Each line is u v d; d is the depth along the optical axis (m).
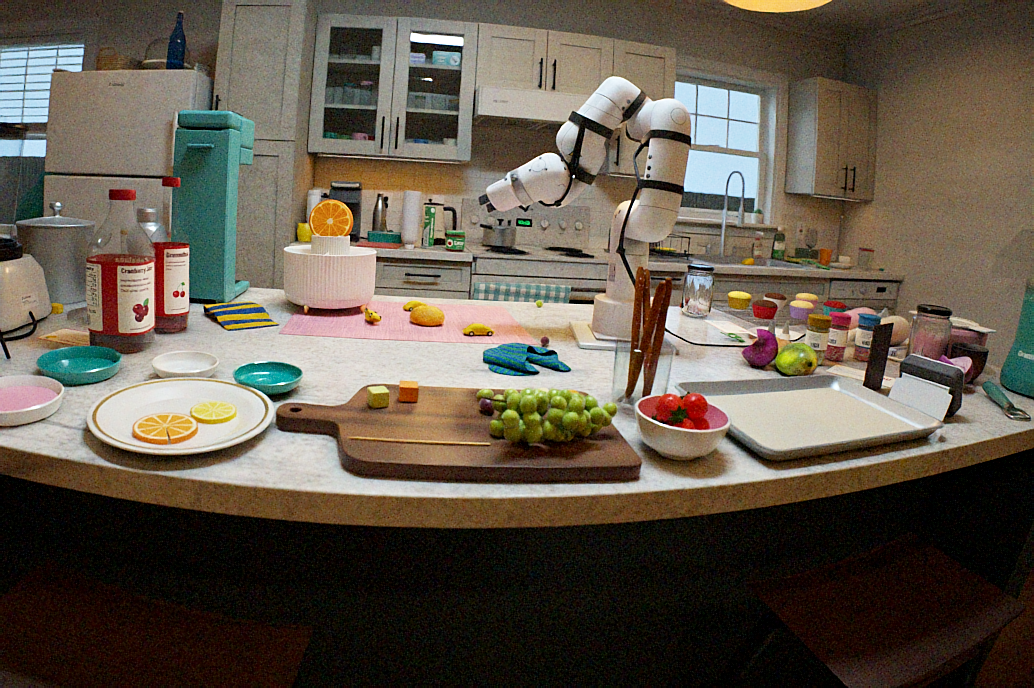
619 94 0.995
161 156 2.233
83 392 0.607
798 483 0.495
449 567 0.790
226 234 1.146
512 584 0.800
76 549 0.755
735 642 0.850
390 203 3.109
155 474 0.454
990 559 0.665
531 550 0.795
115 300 0.760
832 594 0.588
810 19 3.054
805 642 0.495
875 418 0.618
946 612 0.491
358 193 2.713
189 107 2.223
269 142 2.440
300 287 1.125
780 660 0.867
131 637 0.496
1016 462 0.667
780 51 3.165
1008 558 0.627
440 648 0.807
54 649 0.444
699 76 3.235
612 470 0.503
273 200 2.473
